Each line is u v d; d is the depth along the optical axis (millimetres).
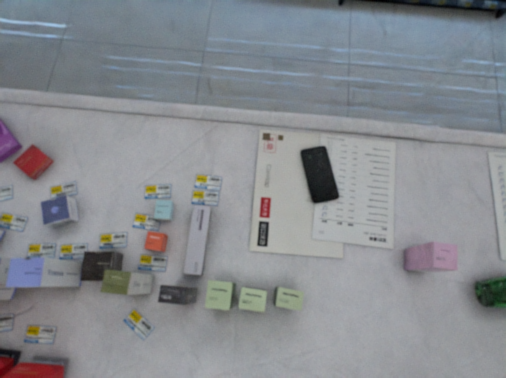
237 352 850
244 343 855
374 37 2002
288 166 979
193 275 900
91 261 838
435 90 1909
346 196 955
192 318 870
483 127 1848
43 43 1981
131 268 904
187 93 1896
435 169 982
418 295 888
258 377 834
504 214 944
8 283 724
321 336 860
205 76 1925
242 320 870
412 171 980
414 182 971
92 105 1020
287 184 965
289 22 2028
